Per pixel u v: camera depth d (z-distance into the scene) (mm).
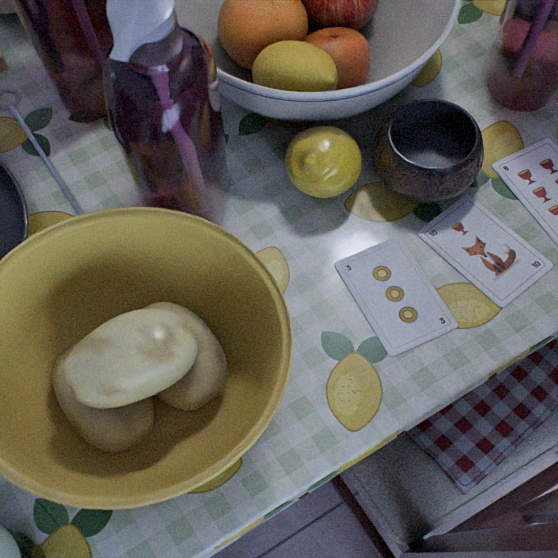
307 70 610
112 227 550
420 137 676
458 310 620
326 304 623
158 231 556
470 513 1286
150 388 508
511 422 866
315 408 587
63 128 696
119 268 588
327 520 1282
